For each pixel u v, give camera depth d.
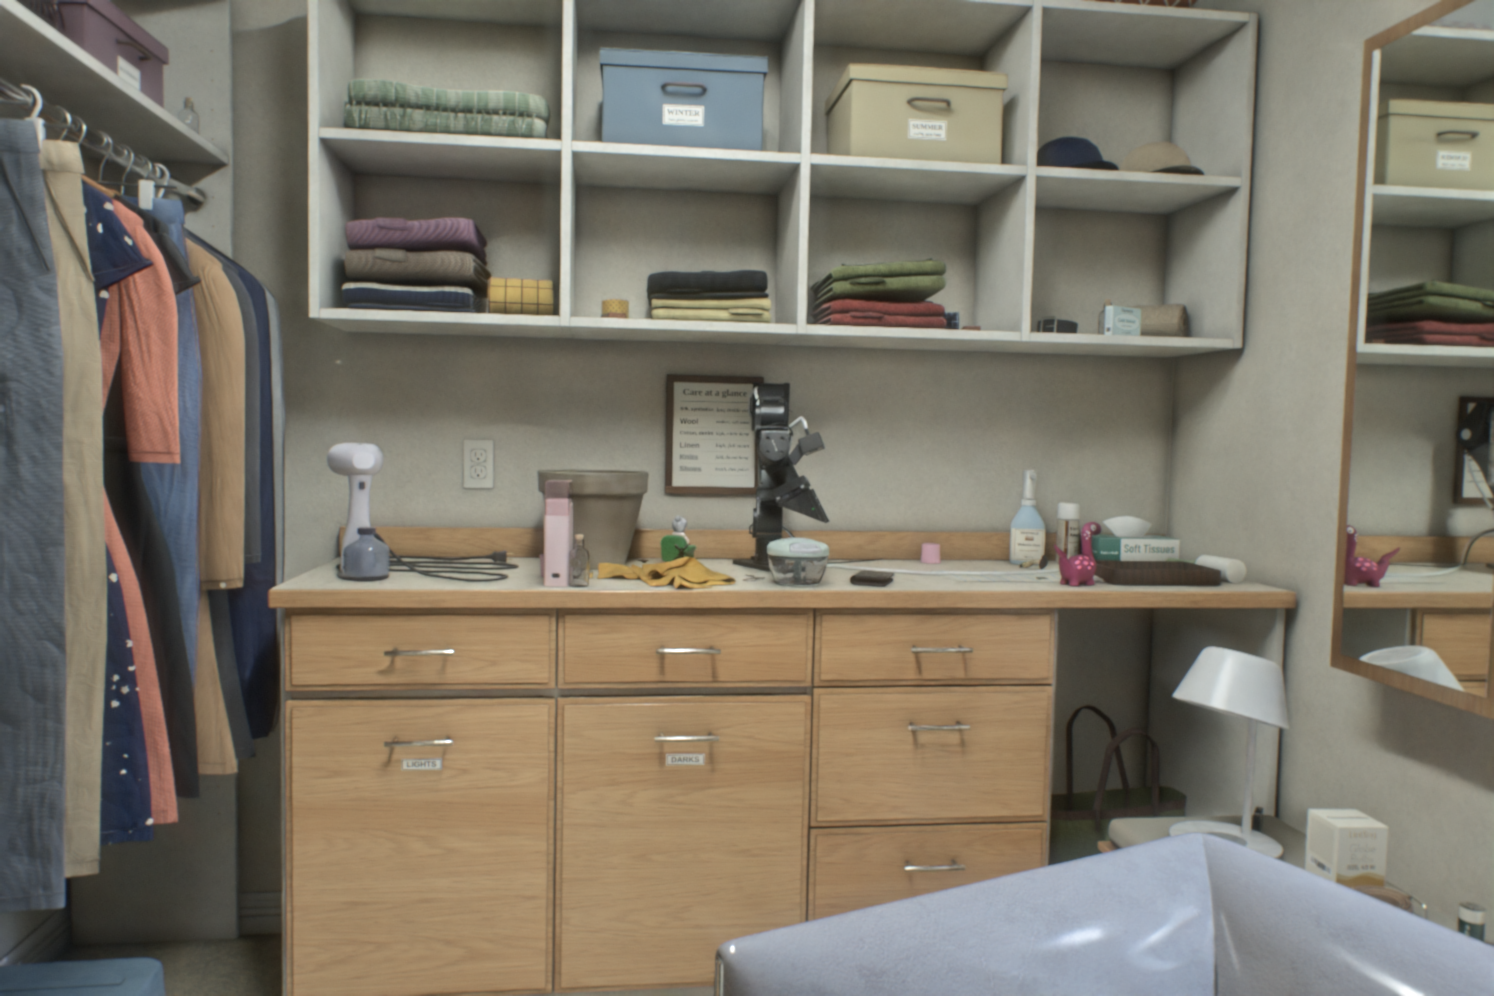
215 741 1.972
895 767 2.114
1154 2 2.338
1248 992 1.102
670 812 2.063
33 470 1.381
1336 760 2.081
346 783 1.983
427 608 1.985
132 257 1.580
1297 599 2.204
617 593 2.008
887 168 2.269
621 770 2.046
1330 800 2.096
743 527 2.587
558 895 2.050
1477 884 1.742
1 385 1.369
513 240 2.477
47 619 1.398
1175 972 1.109
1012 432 2.656
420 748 1.996
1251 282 2.376
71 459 1.491
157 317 1.689
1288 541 2.235
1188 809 2.540
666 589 2.036
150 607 1.802
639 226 2.510
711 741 2.065
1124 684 2.736
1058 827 2.306
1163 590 2.164
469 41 2.437
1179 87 2.622
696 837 2.073
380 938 2.009
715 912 2.087
